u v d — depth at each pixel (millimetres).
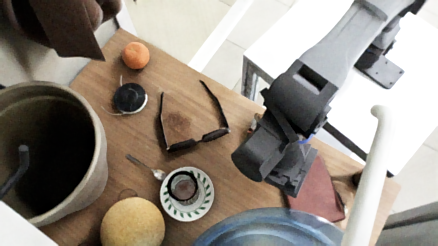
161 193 746
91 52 624
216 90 844
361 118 840
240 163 508
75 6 518
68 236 737
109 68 874
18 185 702
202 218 741
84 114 655
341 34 449
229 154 788
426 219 867
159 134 810
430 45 903
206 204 738
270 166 493
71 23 552
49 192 759
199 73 861
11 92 625
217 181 768
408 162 1520
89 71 873
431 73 876
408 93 859
